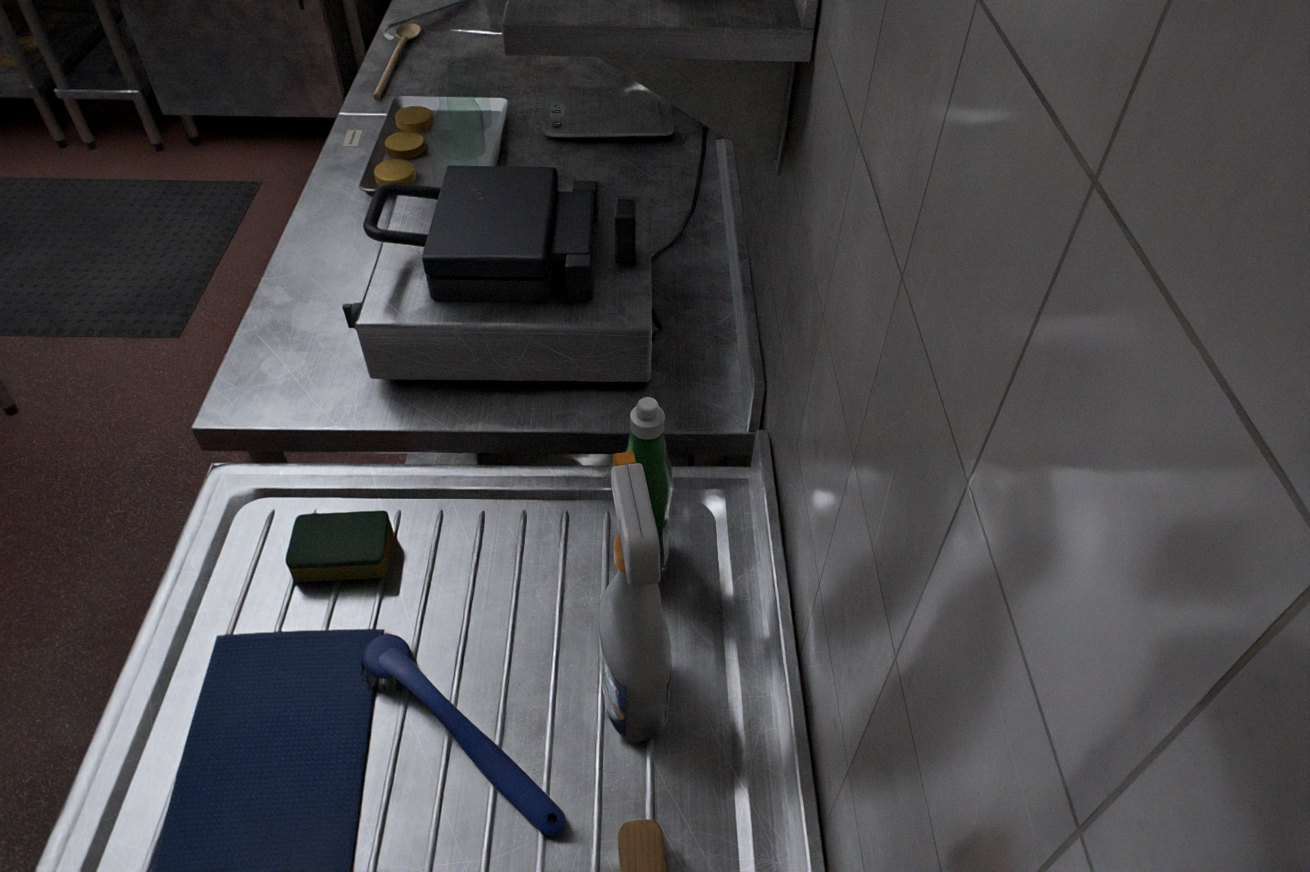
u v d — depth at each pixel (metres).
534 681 0.857
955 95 0.430
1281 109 0.213
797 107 0.854
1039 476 0.338
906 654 0.499
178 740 0.809
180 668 0.857
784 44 0.768
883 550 0.547
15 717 1.754
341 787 0.780
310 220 1.351
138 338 2.509
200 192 2.992
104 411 2.316
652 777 0.795
